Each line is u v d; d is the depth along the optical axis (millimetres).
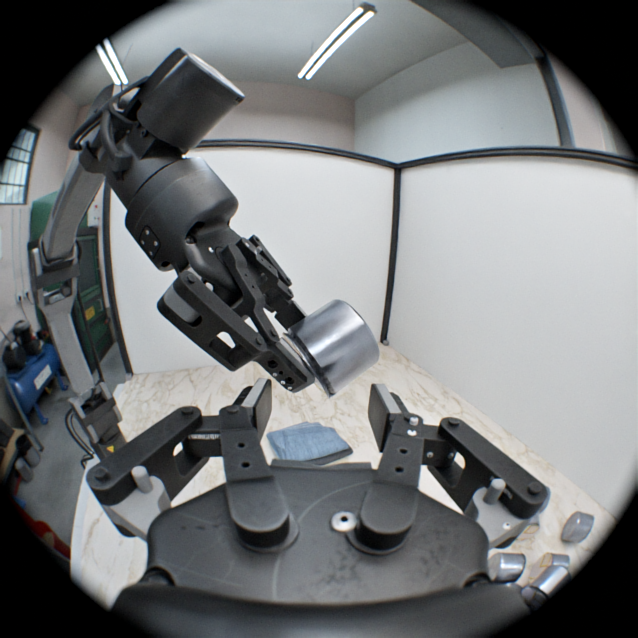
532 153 310
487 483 56
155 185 109
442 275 684
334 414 591
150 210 113
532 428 415
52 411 1161
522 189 382
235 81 1964
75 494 666
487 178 463
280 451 434
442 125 1582
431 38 954
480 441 73
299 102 2402
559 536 165
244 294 144
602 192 190
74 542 130
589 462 238
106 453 304
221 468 408
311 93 2390
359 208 773
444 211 629
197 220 124
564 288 339
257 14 778
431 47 1099
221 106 104
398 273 875
